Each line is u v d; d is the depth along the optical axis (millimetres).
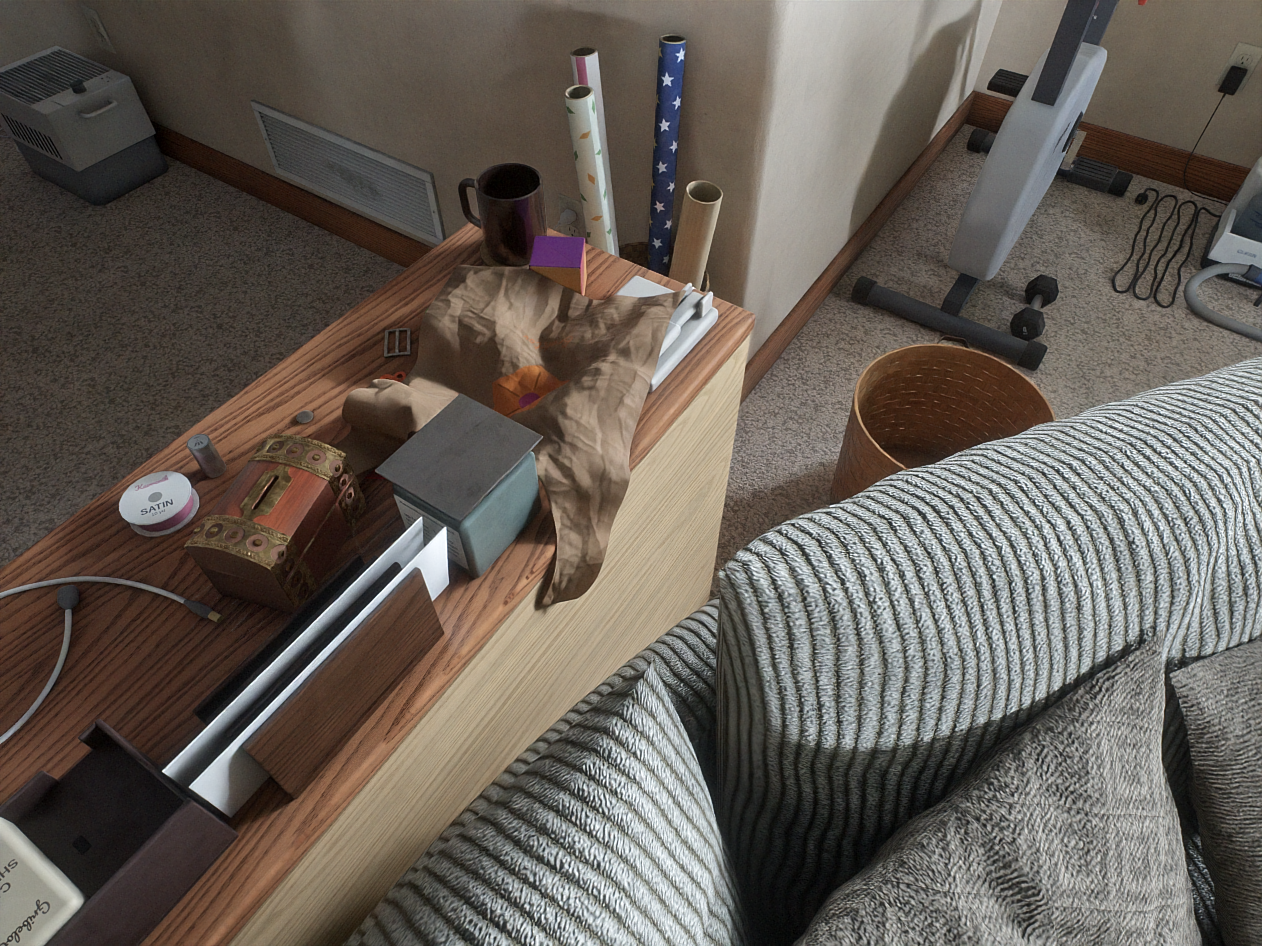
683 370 920
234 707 556
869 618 516
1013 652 543
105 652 696
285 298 2098
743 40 1251
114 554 758
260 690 577
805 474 1753
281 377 905
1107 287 2164
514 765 688
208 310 2065
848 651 519
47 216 2309
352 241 2238
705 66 1316
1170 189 2460
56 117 2141
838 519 557
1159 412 651
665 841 473
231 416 868
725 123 1364
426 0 1548
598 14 1362
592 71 1251
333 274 2161
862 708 542
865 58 1590
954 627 529
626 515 902
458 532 688
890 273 2190
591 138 1204
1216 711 597
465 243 1063
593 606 945
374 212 2090
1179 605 575
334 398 886
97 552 759
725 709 610
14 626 711
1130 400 689
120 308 2066
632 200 1592
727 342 950
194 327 2024
